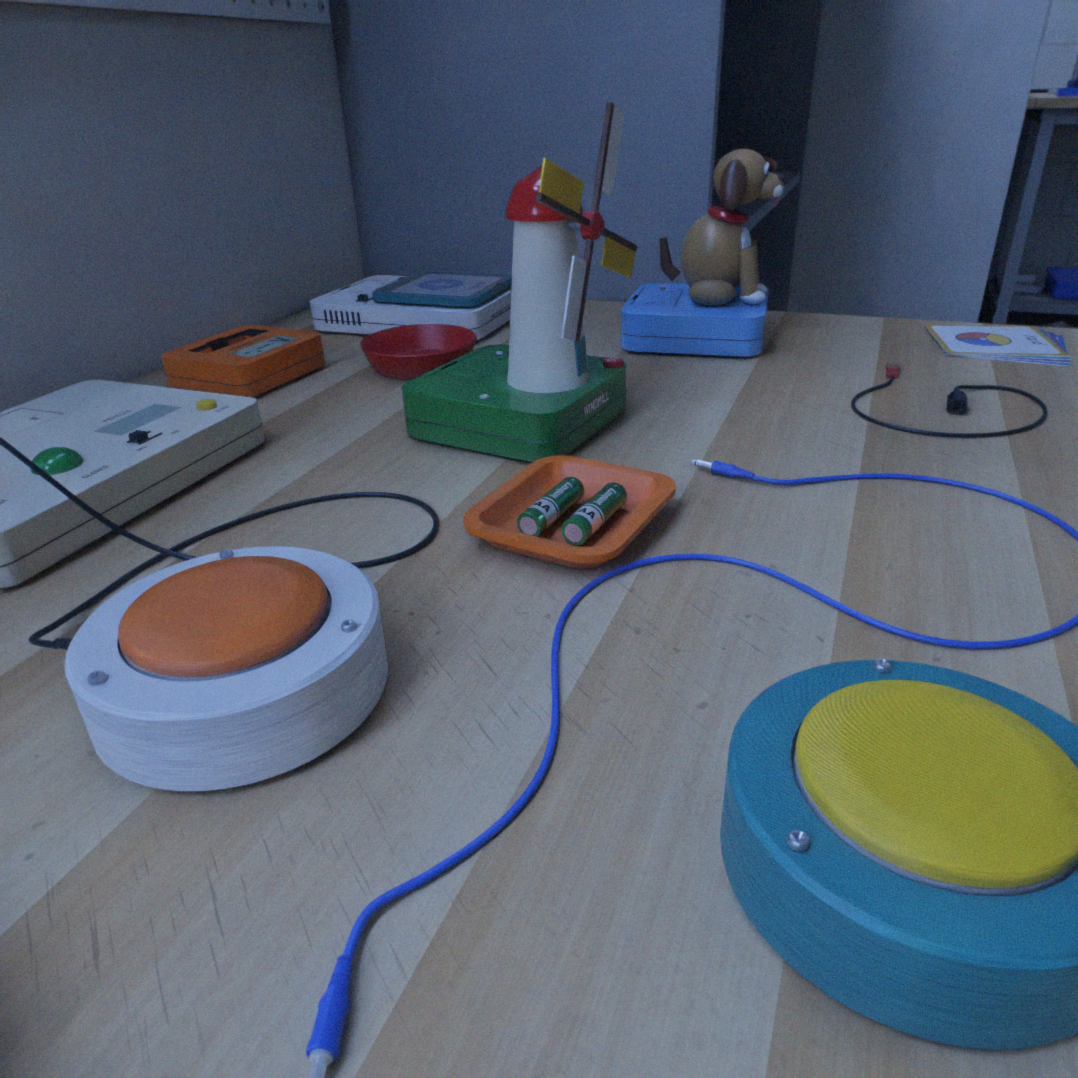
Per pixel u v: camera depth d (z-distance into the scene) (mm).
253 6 719
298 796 277
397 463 517
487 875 247
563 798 272
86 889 247
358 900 241
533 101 816
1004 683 316
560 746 294
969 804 207
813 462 499
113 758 279
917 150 1484
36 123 580
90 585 400
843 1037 203
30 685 333
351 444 546
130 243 668
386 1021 209
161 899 243
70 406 536
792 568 394
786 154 1542
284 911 238
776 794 224
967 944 184
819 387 616
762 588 379
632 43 761
